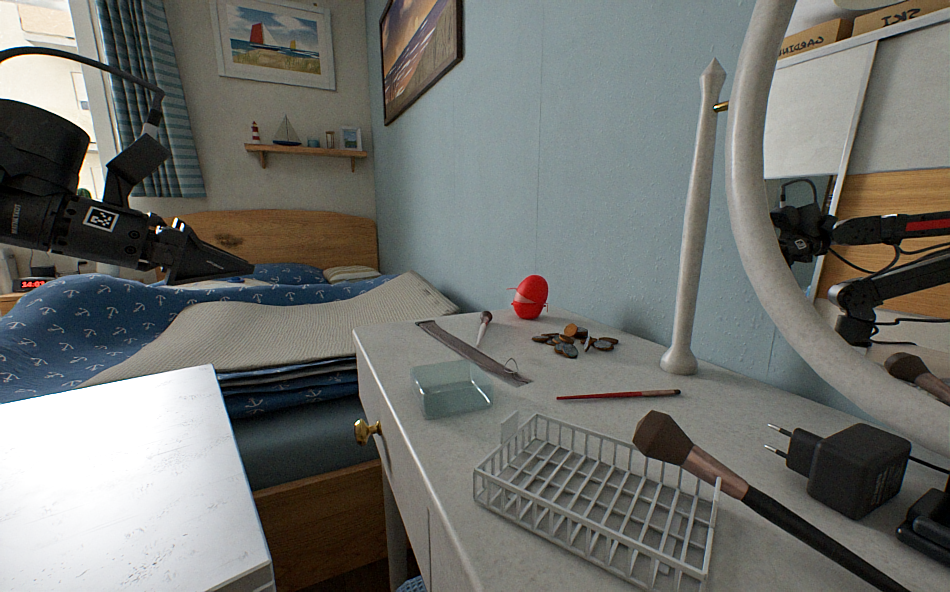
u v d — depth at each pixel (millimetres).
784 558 231
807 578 218
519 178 963
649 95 599
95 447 360
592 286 757
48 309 1081
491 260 1145
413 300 1287
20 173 308
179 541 258
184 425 397
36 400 447
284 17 2258
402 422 377
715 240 525
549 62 815
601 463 313
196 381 499
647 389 449
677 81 555
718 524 256
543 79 838
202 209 2278
